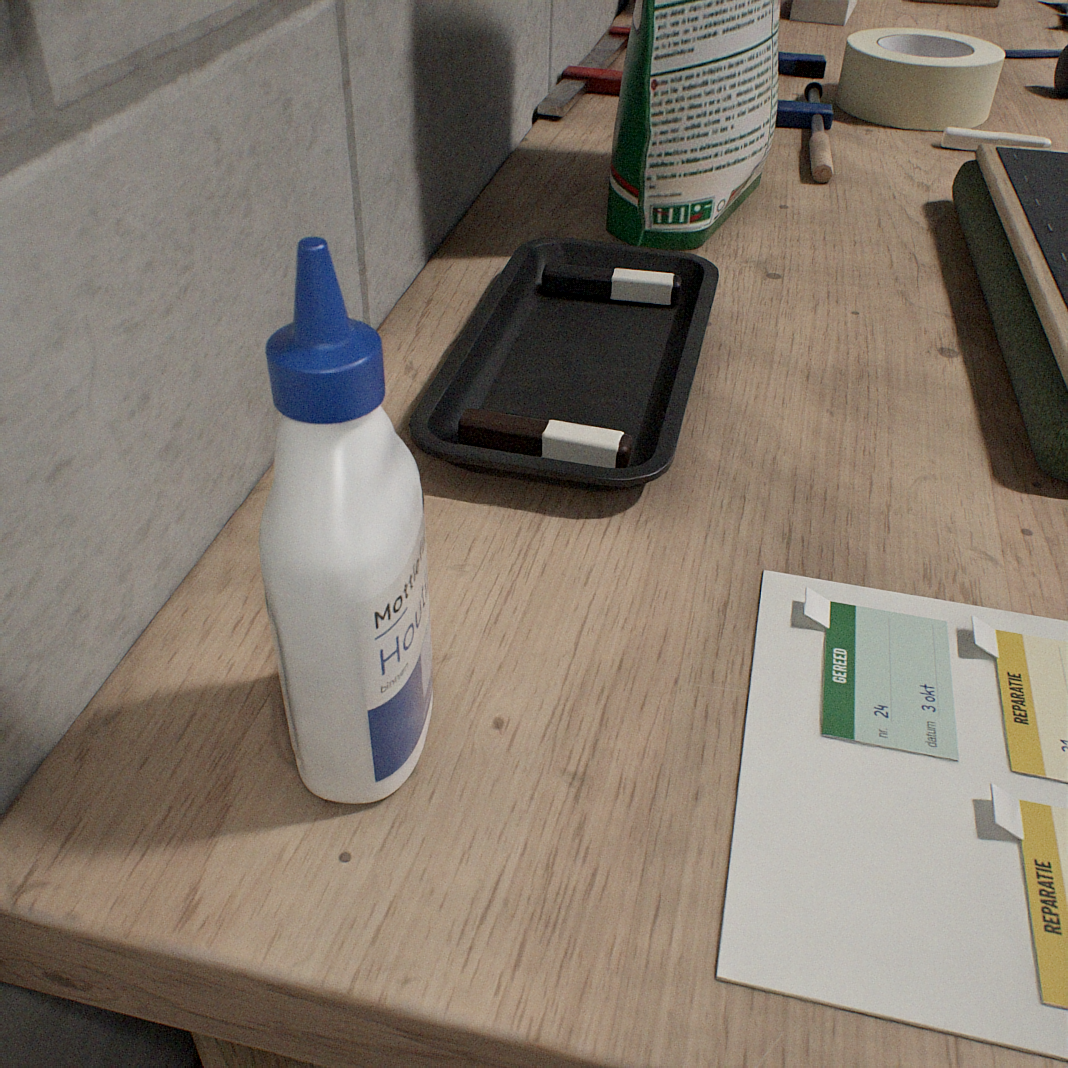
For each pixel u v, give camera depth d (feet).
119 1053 1.453
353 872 1.048
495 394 1.740
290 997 0.976
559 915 1.017
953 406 1.765
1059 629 1.340
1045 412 1.591
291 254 1.562
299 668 0.981
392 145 1.888
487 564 1.419
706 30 1.983
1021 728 1.204
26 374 1.034
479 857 1.065
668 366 1.808
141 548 1.292
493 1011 0.942
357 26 1.657
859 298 2.072
